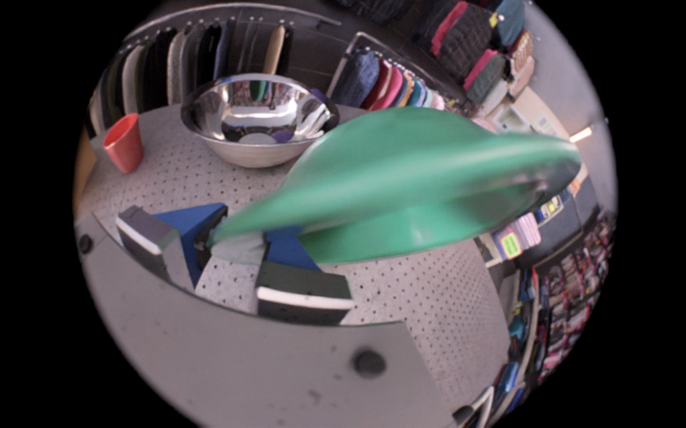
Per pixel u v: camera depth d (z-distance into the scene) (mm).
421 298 272
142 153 161
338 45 826
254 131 341
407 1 385
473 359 199
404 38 874
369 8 424
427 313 255
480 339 245
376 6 416
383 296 249
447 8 400
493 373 158
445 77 1385
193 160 234
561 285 619
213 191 228
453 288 318
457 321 264
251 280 186
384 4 409
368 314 221
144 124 190
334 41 788
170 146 218
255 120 345
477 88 963
